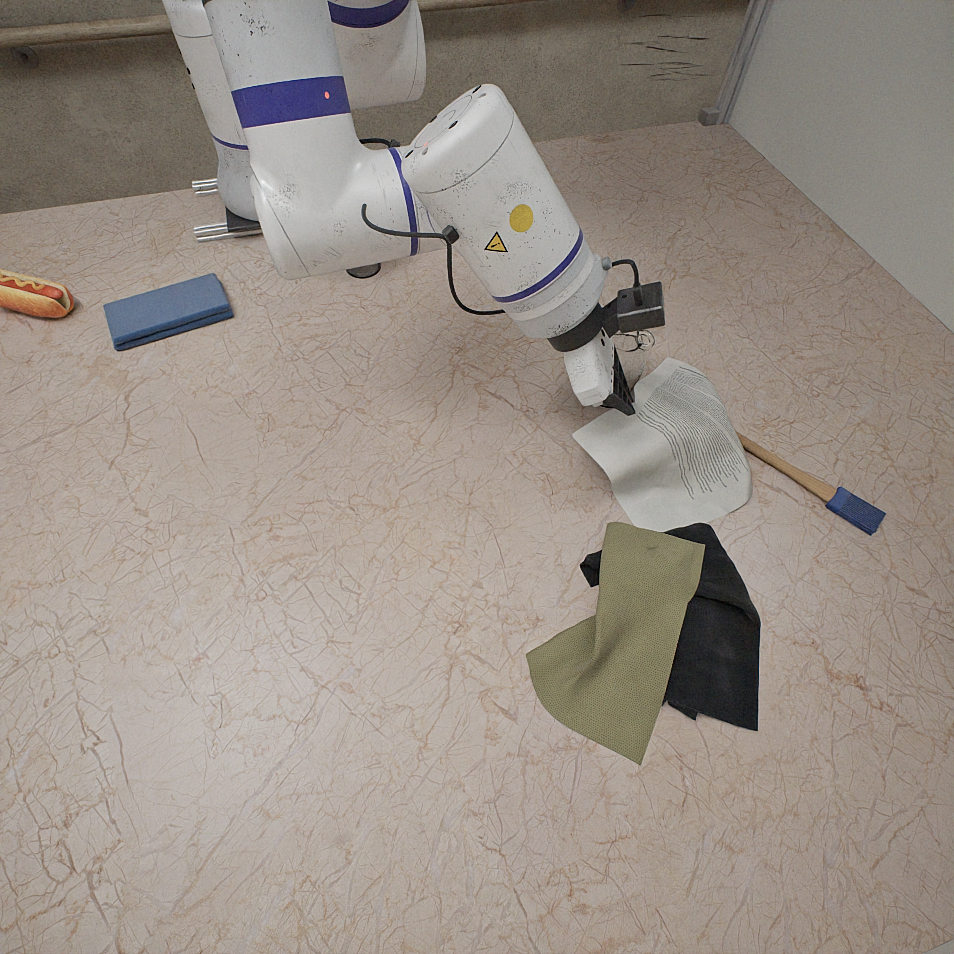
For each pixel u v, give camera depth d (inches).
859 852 19.16
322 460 27.53
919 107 32.38
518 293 19.14
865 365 31.89
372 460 27.59
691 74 80.55
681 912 18.17
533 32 70.36
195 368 30.66
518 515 26.07
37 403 29.09
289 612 23.32
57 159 66.89
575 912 18.11
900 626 23.56
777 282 35.77
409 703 21.47
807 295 35.13
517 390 30.29
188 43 29.06
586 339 21.30
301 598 23.66
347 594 23.80
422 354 31.61
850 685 22.19
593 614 23.55
